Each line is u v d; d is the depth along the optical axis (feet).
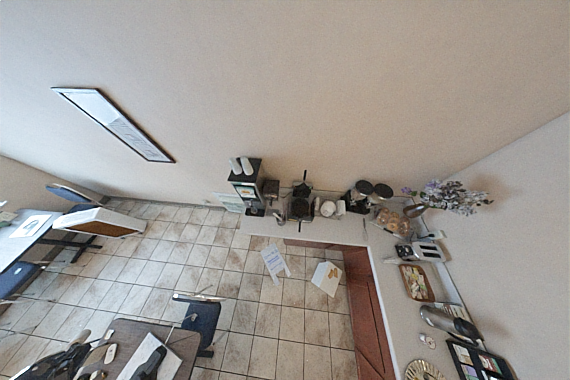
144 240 7.380
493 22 1.524
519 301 2.477
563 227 2.133
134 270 6.586
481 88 2.039
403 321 3.322
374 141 3.045
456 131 2.649
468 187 3.355
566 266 2.082
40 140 4.355
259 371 4.768
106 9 1.762
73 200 6.697
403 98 2.262
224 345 5.138
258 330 5.351
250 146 3.584
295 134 3.109
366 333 4.199
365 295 4.424
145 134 3.534
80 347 2.654
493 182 2.939
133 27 1.879
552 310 2.160
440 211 3.943
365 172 3.999
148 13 1.752
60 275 6.509
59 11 1.823
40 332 5.407
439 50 1.753
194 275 6.434
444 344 3.091
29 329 5.344
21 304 5.909
